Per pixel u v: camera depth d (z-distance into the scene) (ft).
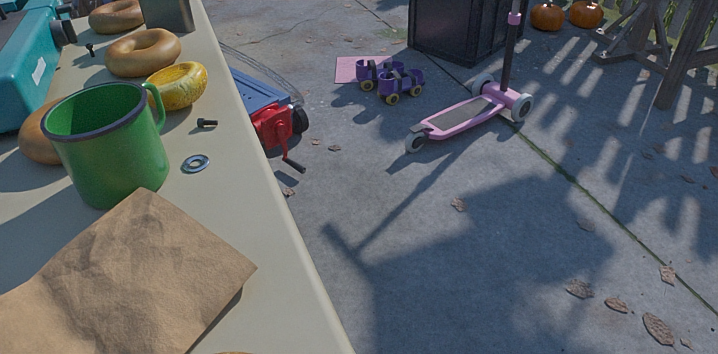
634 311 3.454
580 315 3.459
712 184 4.662
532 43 7.653
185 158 1.317
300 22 8.517
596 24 8.140
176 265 0.900
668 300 3.515
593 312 3.473
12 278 0.965
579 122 5.663
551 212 4.391
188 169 1.264
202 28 2.155
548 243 4.076
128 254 0.921
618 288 3.642
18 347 0.791
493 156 5.117
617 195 4.559
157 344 0.798
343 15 8.760
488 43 6.984
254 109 4.854
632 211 4.365
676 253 3.909
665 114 5.831
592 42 7.759
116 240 0.950
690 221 4.224
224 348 0.840
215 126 1.448
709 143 5.285
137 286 0.873
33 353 0.786
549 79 6.591
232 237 1.068
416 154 5.167
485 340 3.335
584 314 3.464
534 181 4.764
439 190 4.683
